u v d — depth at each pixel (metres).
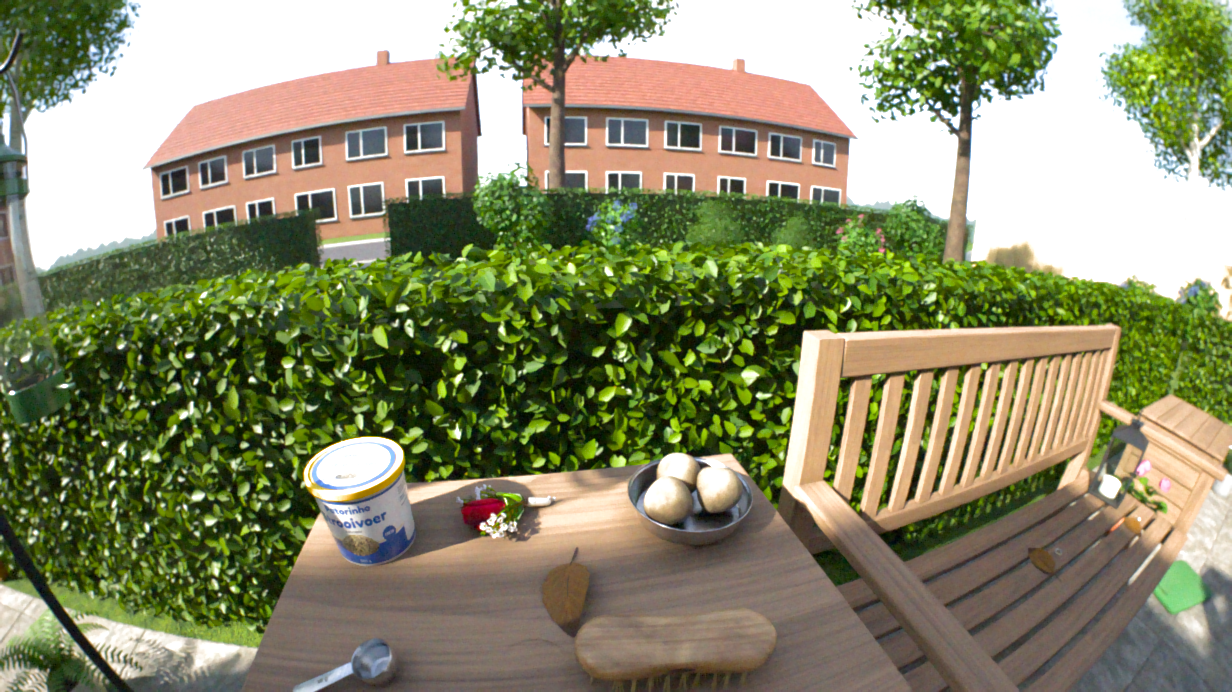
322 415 0.861
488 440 0.981
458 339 0.808
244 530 0.842
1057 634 0.518
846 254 1.219
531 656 0.352
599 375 0.933
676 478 0.506
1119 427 0.822
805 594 0.410
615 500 0.572
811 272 0.877
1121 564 0.604
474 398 0.939
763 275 0.898
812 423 0.683
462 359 0.809
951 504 0.852
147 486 0.772
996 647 0.543
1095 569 0.623
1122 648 0.685
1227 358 1.242
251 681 0.274
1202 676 0.409
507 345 0.911
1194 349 1.516
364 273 0.857
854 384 0.698
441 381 0.817
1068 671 0.439
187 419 0.810
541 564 0.463
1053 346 0.803
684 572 0.452
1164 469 1.059
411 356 0.879
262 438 0.833
